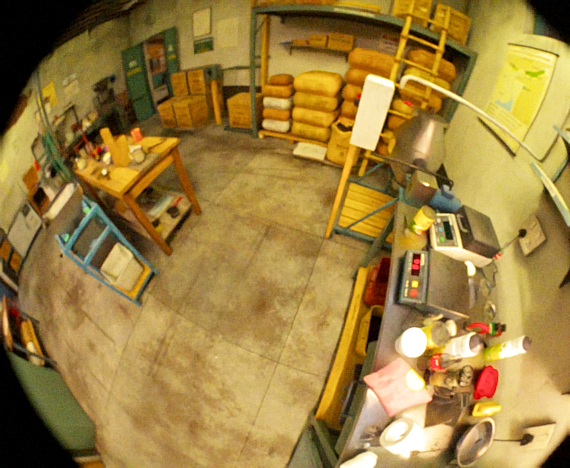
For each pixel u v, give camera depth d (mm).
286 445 801
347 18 1402
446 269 600
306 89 1896
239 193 1940
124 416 605
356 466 259
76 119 1511
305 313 1354
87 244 680
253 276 1470
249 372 1078
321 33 1697
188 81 2235
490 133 889
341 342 1060
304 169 2251
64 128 1230
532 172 519
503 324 504
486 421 288
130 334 1030
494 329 511
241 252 1572
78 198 528
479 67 866
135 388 799
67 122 1298
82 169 920
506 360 440
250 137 2611
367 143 769
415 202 1072
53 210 467
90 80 1283
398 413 399
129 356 929
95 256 934
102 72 1457
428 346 464
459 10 678
